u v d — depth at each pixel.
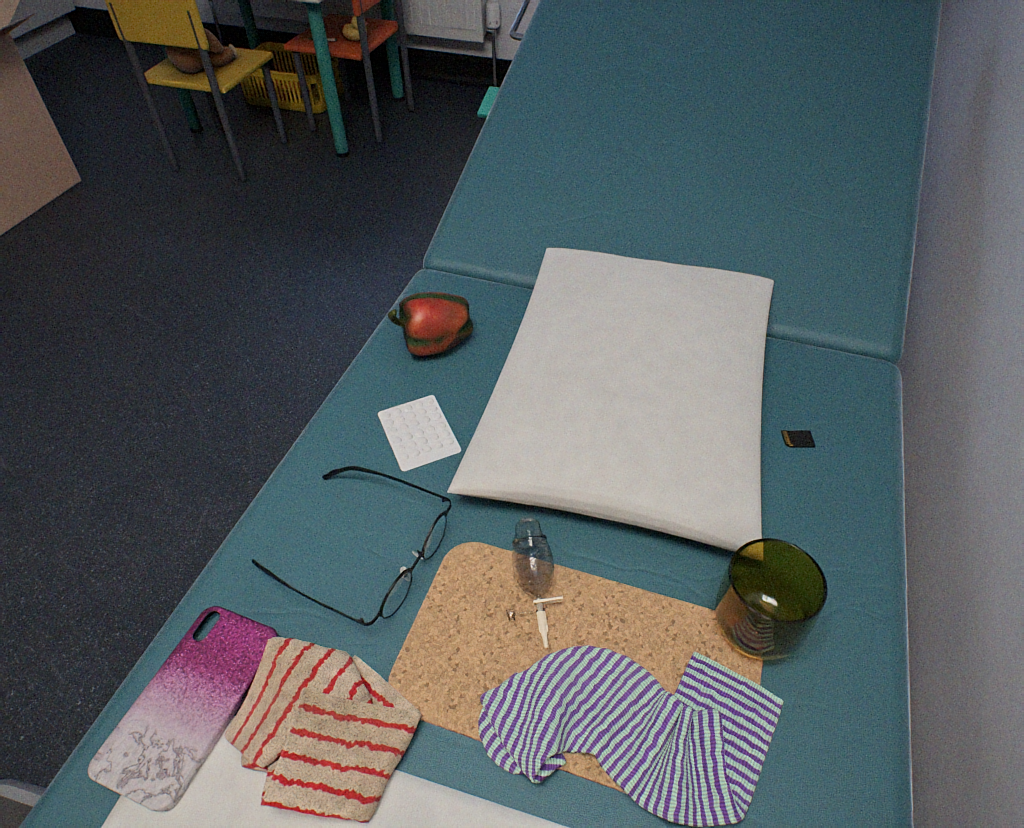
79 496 1.446
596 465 0.698
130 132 2.508
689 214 1.027
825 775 0.571
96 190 2.248
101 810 0.561
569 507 0.706
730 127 1.090
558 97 1.159
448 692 0.616
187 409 1.605
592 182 1.072
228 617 0.657
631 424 0.718
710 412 0.731
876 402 0.843
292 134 2.482
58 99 2.697
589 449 0.706
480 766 0.579
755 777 0.565
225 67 2.151
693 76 1.146
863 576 0.689
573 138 1.116
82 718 1.149
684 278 0.882
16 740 1.127
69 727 1.139
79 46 3.046
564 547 0.716
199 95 2.703
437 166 2.319
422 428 0.824
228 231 2.082
